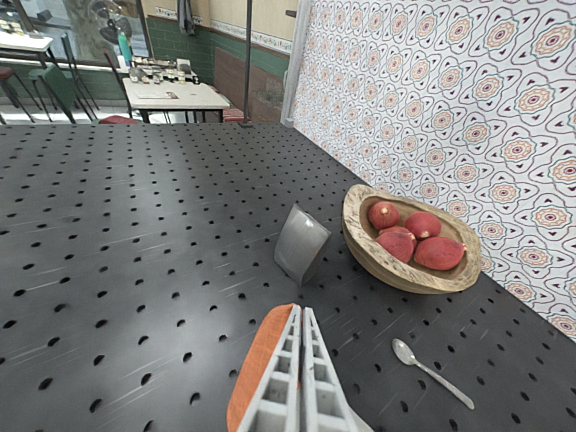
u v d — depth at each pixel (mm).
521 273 451
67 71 2411
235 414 125
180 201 516
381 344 341
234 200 547
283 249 369
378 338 347
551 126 372
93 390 243
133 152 631
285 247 364
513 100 404
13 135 586
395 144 625
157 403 245
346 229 411
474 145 469
